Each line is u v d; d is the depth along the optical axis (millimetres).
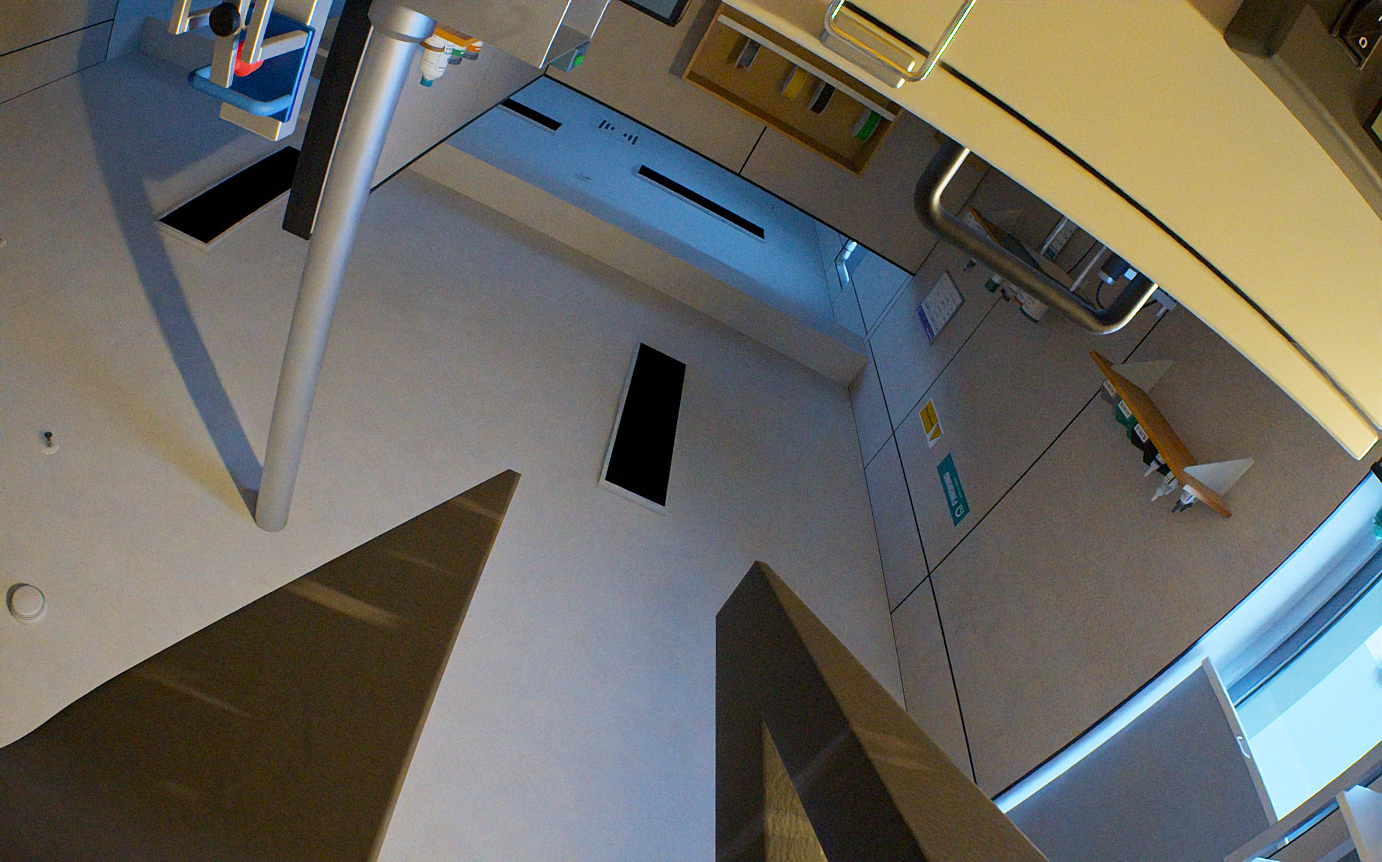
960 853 56
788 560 3279
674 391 3783
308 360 1781
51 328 2136
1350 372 283
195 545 1946
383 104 1436
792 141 4284
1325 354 280
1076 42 225
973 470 3224
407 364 2994
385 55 1367
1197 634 1840
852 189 4422
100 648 1578
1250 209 250
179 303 2566
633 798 2087
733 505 3381
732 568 3061
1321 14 178
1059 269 2689
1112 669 2071
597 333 3903
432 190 4196
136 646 1644
